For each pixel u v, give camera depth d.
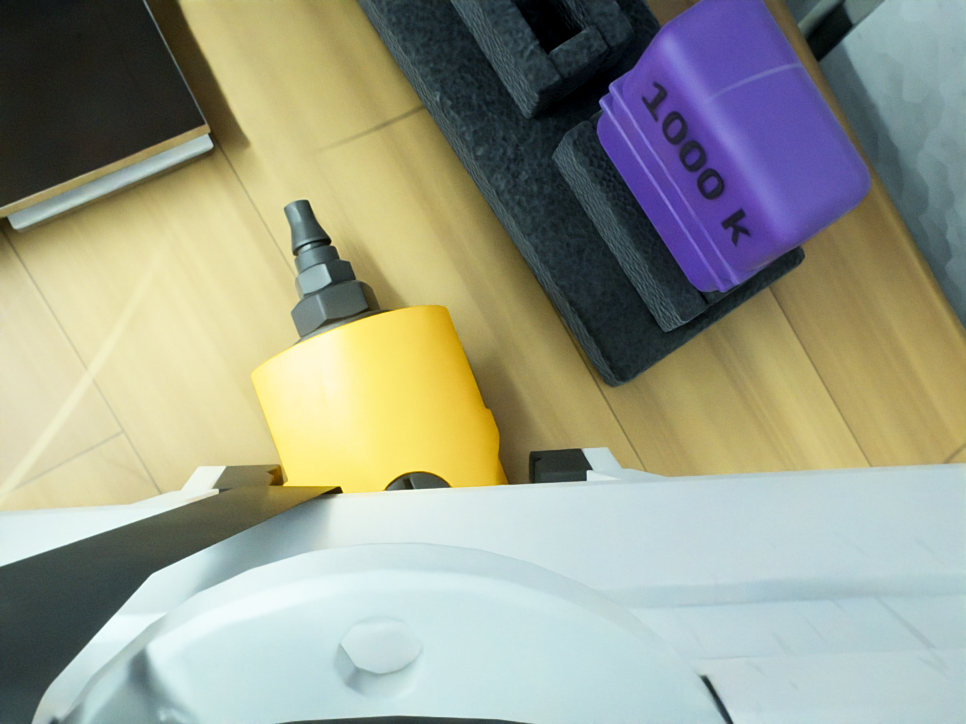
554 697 0.074
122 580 0.076
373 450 0.160
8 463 0.192
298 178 0.203
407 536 0.116
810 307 0.217
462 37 0.197
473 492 0.130
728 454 0.213
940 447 0.220
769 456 0.214
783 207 0.145
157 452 0.196
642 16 0.202
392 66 0.207
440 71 0.196
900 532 0.113
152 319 0.197
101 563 0.081
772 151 0.145
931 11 0.202
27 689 0.062
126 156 0.183
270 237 0.201
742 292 0.202
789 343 0.216
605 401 0.210
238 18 0.203
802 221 0.145
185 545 0.089
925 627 0.097
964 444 0.221
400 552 0.075
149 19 0.185
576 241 0.198
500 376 0.207
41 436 0.193
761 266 0.164
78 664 0.095
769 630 0.097
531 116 0.196
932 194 0.227
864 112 0.233
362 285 0.177
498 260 0.208
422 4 0.196
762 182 0.145
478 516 0.122
